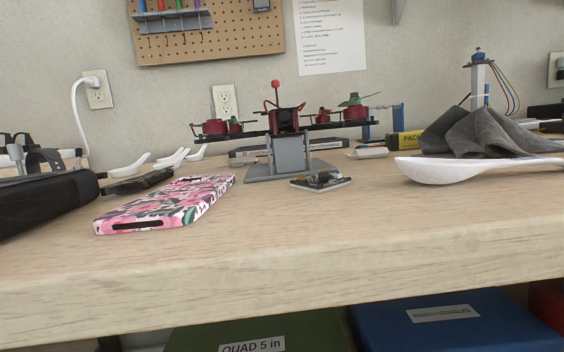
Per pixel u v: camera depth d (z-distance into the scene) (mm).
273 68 735
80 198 242
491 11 739
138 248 140
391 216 147
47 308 119
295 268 122
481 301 599
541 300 600
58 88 715
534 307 623
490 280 128
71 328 121
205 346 577
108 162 754
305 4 711
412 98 768
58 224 203
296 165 294
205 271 120
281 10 712
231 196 235
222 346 572
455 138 306
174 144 755
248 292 122
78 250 146
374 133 779
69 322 120
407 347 500
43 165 598
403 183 216
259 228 150
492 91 776
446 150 322
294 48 729
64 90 717
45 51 699
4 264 137
